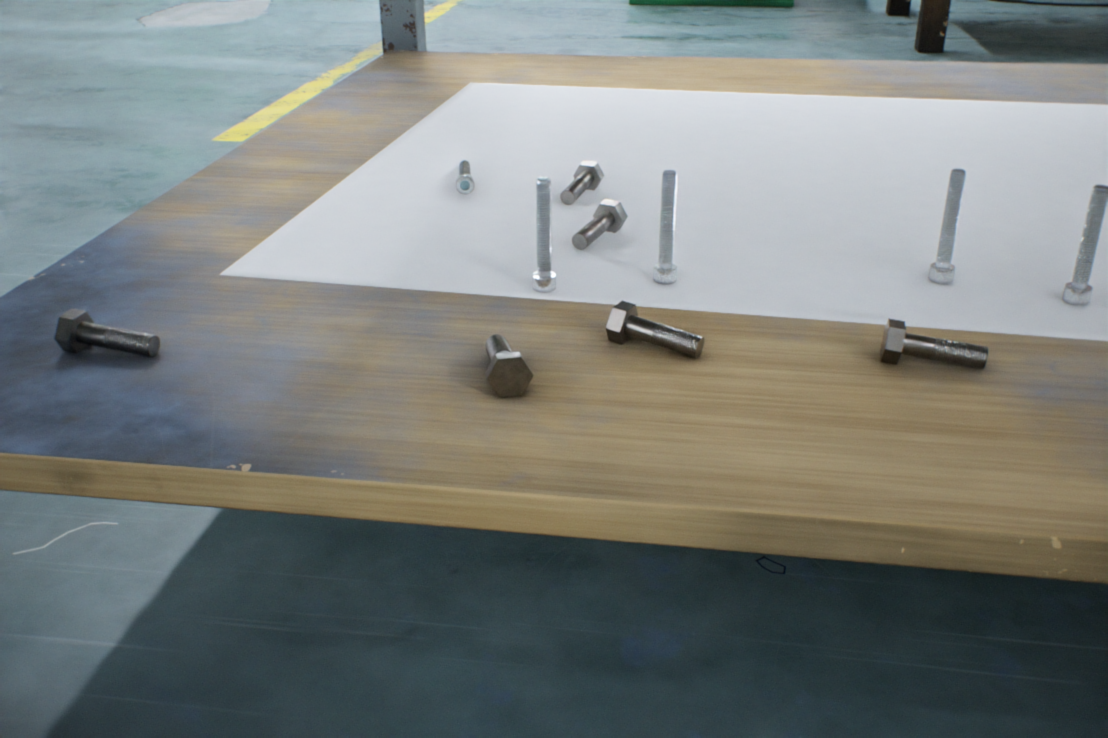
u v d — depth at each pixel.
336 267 0.590
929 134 0.838
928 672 0.596
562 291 0.558
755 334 0.510
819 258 0.599
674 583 0.667
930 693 0.582
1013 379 0.467
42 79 2.027
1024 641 0.619
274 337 0.510
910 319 0.524
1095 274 0.575
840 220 0.657
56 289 0.564
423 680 0.592
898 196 0.698
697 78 1.034
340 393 0.459
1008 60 2.145
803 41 2.356
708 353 0.492
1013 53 2.209
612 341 0.502
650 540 0.389
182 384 0.467
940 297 0.548
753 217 0.663
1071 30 2.446
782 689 0.585
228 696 0.583
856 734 0.556
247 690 0.586
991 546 0.370
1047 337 0.505
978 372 0.473
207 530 0.721
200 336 0.511
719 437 0.424
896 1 2.646
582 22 2.608
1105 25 2.500
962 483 0.393
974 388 0.460
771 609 0.645
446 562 0.687
